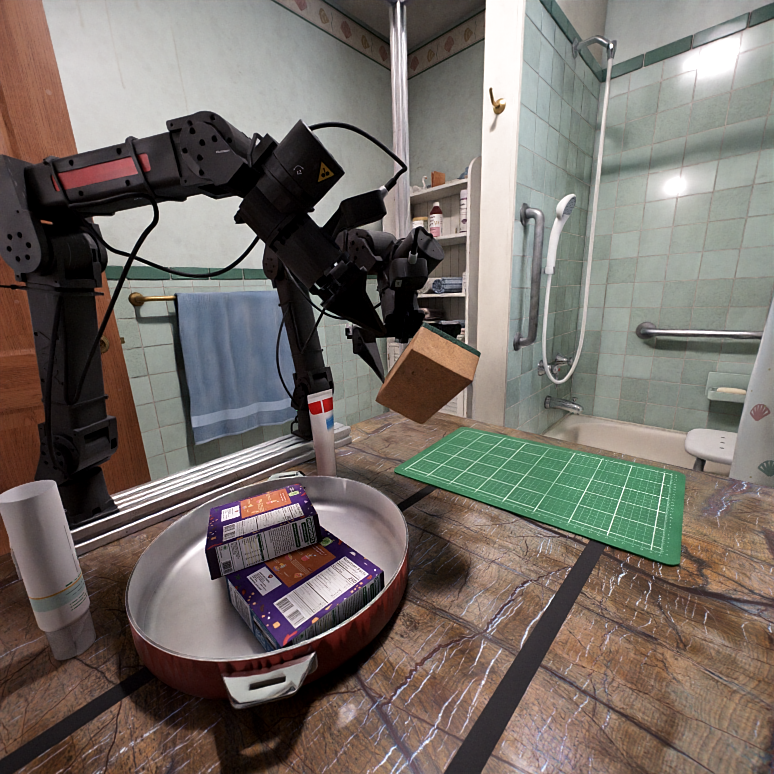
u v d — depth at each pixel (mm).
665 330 1615
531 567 475
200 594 450
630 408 1826
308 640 325
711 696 323
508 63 1160
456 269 2292
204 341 1525
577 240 1724
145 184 396
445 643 378
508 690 332
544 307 1411
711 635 377
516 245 1282
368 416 2436
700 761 281
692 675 340
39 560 347
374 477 721
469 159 2113
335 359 2161
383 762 286
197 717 322
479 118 2029
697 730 299
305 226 395
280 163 404
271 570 432
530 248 1368
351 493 603
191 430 1623
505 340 1354
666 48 1482
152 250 1430
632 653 361
